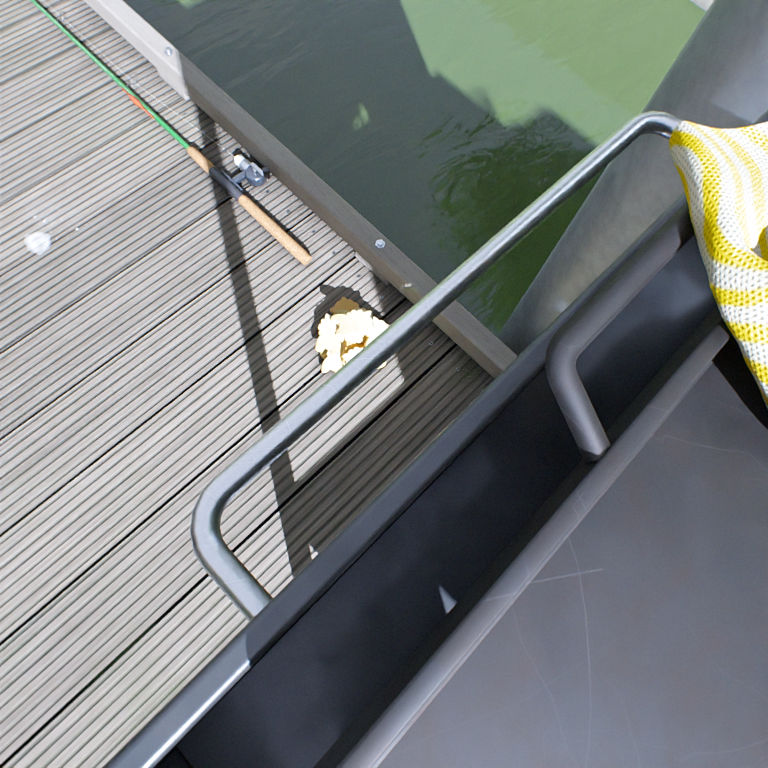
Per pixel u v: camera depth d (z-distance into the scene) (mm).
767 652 155
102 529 880
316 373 1014
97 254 1050
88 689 802
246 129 1089
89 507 889
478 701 144
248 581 199
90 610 838
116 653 821
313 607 248
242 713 231
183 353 996
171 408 959
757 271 151
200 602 856
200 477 922
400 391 1010
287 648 241
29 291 1011
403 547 261
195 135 1170
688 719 147
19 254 1035
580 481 148
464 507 270
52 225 1063
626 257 210
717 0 489
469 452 280
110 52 1228
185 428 949
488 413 182
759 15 428
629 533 163
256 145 1082
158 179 1122
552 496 163
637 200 618
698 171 166
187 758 224
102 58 1220
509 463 280
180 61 1135
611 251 694
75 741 779
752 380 186
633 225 641
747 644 155
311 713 233
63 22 1247
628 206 634
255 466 214
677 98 536
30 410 935
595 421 152
